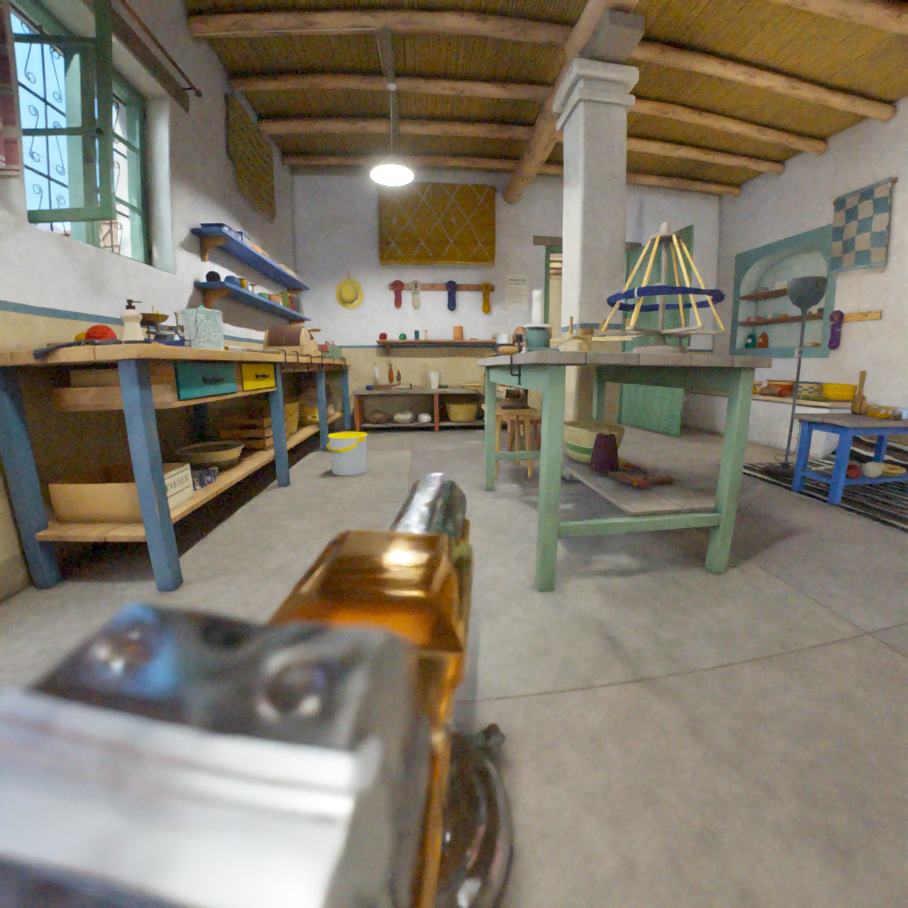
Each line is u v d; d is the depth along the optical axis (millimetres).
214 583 1215
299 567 1338
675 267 1307
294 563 1365
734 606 1068
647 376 1665
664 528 1203
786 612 1018
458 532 865
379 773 166
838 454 1808
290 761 134
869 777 537
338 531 1646
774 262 3935
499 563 1375
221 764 130
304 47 2266
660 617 1042
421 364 4431
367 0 1930
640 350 1296
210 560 1367
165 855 99
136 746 133
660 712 732
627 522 1184
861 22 1724
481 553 1453
